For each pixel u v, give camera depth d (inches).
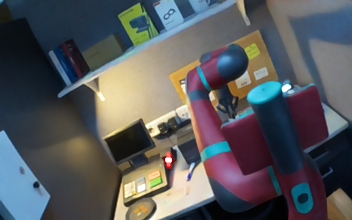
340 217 32.20
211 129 34.45
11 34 48.78
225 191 30.38
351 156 50.39
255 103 23.36
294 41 57.12
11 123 39.72
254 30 63.93
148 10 61.21
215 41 64.46
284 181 26.61
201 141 34.57
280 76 68.16
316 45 46.66
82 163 56.69
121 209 57.75
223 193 30.52
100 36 62.55
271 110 23.04
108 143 63.32
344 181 50.94
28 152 41.10
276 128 23.72
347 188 51.85
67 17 60.37
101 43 55.92
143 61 65.20
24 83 48.23
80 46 63.01
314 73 54.45
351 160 51.04
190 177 56.59
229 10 62.08
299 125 25.80
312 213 27.05
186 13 61.91
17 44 50.23
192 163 59.78
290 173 25.57
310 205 26.71
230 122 26.36
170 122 67.66
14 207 28.19
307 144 26.64
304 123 25.69
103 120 69.67
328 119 49.18
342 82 42.48
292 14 50.27
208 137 34.08
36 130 46.15
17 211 28.35
